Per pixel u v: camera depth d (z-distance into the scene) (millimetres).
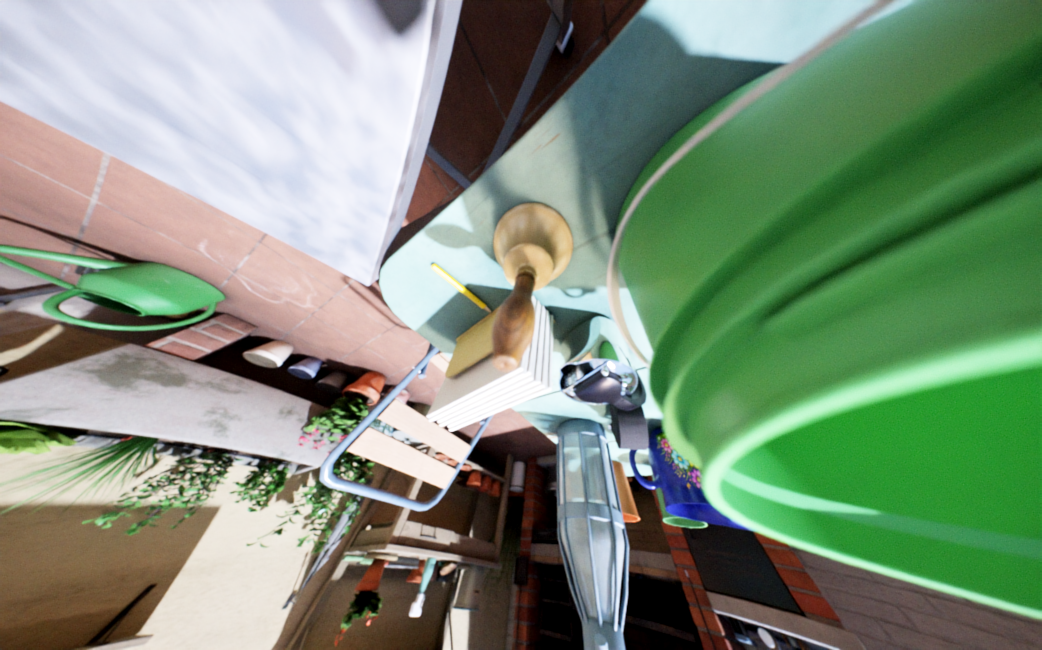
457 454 801
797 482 116
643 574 1653
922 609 1627
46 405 1033
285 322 1411
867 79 71
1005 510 108
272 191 222
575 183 189
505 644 2381
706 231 85
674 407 82
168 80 186
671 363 92
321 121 185
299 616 1471
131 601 1203
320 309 1316
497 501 2821
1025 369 121
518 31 616
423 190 857
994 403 121
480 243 229
